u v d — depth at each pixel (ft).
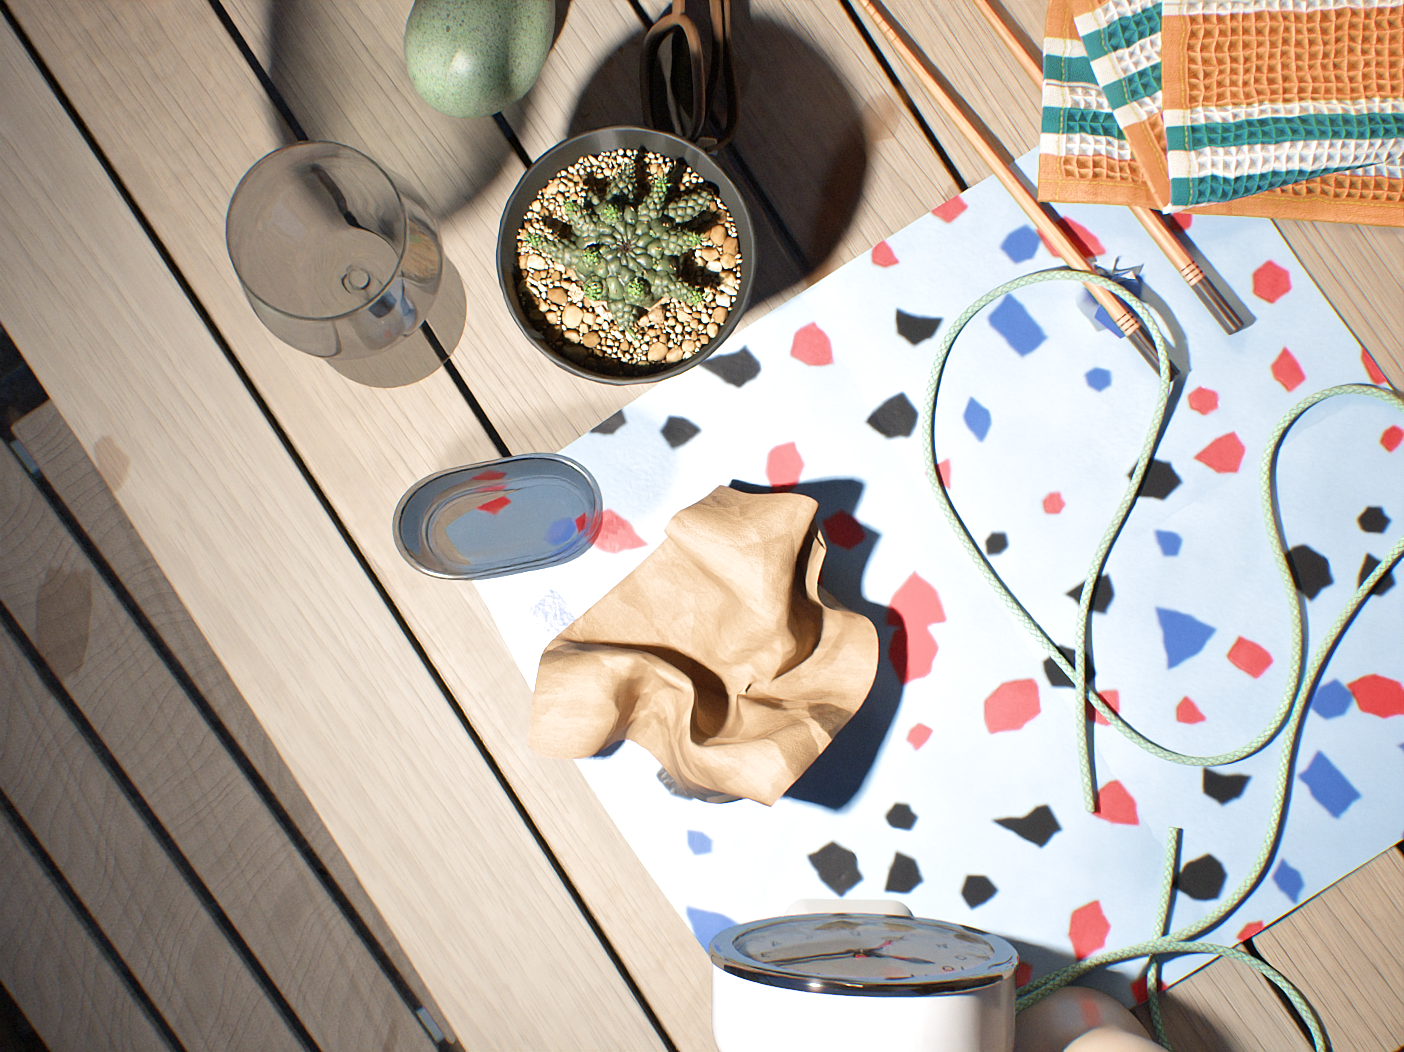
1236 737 3.360
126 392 3.385
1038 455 3.378
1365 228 3.396
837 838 3.355
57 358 3.387
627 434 3.380
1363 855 3.355
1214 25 3.375
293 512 3.378
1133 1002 3.344
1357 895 3.355
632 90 3.405
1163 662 3.363
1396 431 3.379
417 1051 4.272
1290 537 3.374
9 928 4.281
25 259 3.393
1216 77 3.375
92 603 4.306
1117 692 3.359
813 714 3.239
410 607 3.372
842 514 3.373
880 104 3.404
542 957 3.350
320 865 5.773
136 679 4.301
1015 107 3.404
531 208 3.167
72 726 4.298
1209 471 3.377
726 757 3.177
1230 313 3.360
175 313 3.390
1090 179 3.356
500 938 3.351
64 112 3.403
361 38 3.407
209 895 5.769
